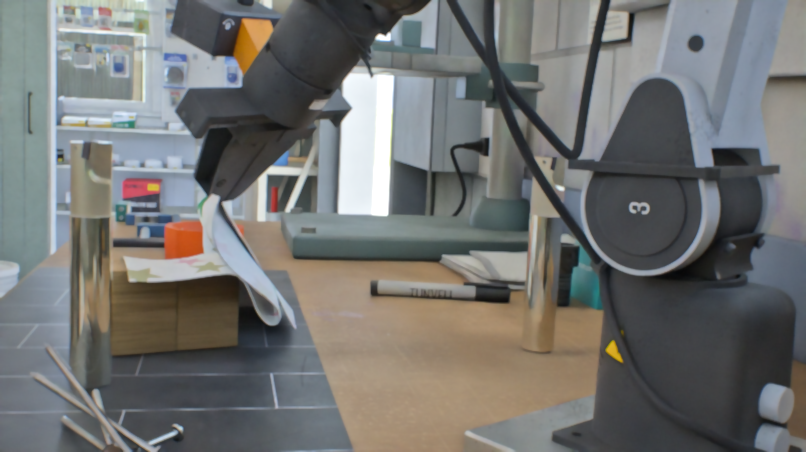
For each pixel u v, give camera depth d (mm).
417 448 475
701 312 405
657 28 959
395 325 751
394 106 2050
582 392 589
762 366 406
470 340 712
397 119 1973
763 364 406
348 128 3673
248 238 1212
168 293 627
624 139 410
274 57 582
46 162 4193
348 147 3683
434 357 657
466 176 1759
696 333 406
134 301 617
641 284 421
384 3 561
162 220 1294
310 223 1165
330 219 1219
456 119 1657
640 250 407
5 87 4115
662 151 398
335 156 3728
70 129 5750
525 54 1181
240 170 642
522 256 1057
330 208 3752
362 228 1140
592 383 610
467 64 1093
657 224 401
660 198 399
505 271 950
